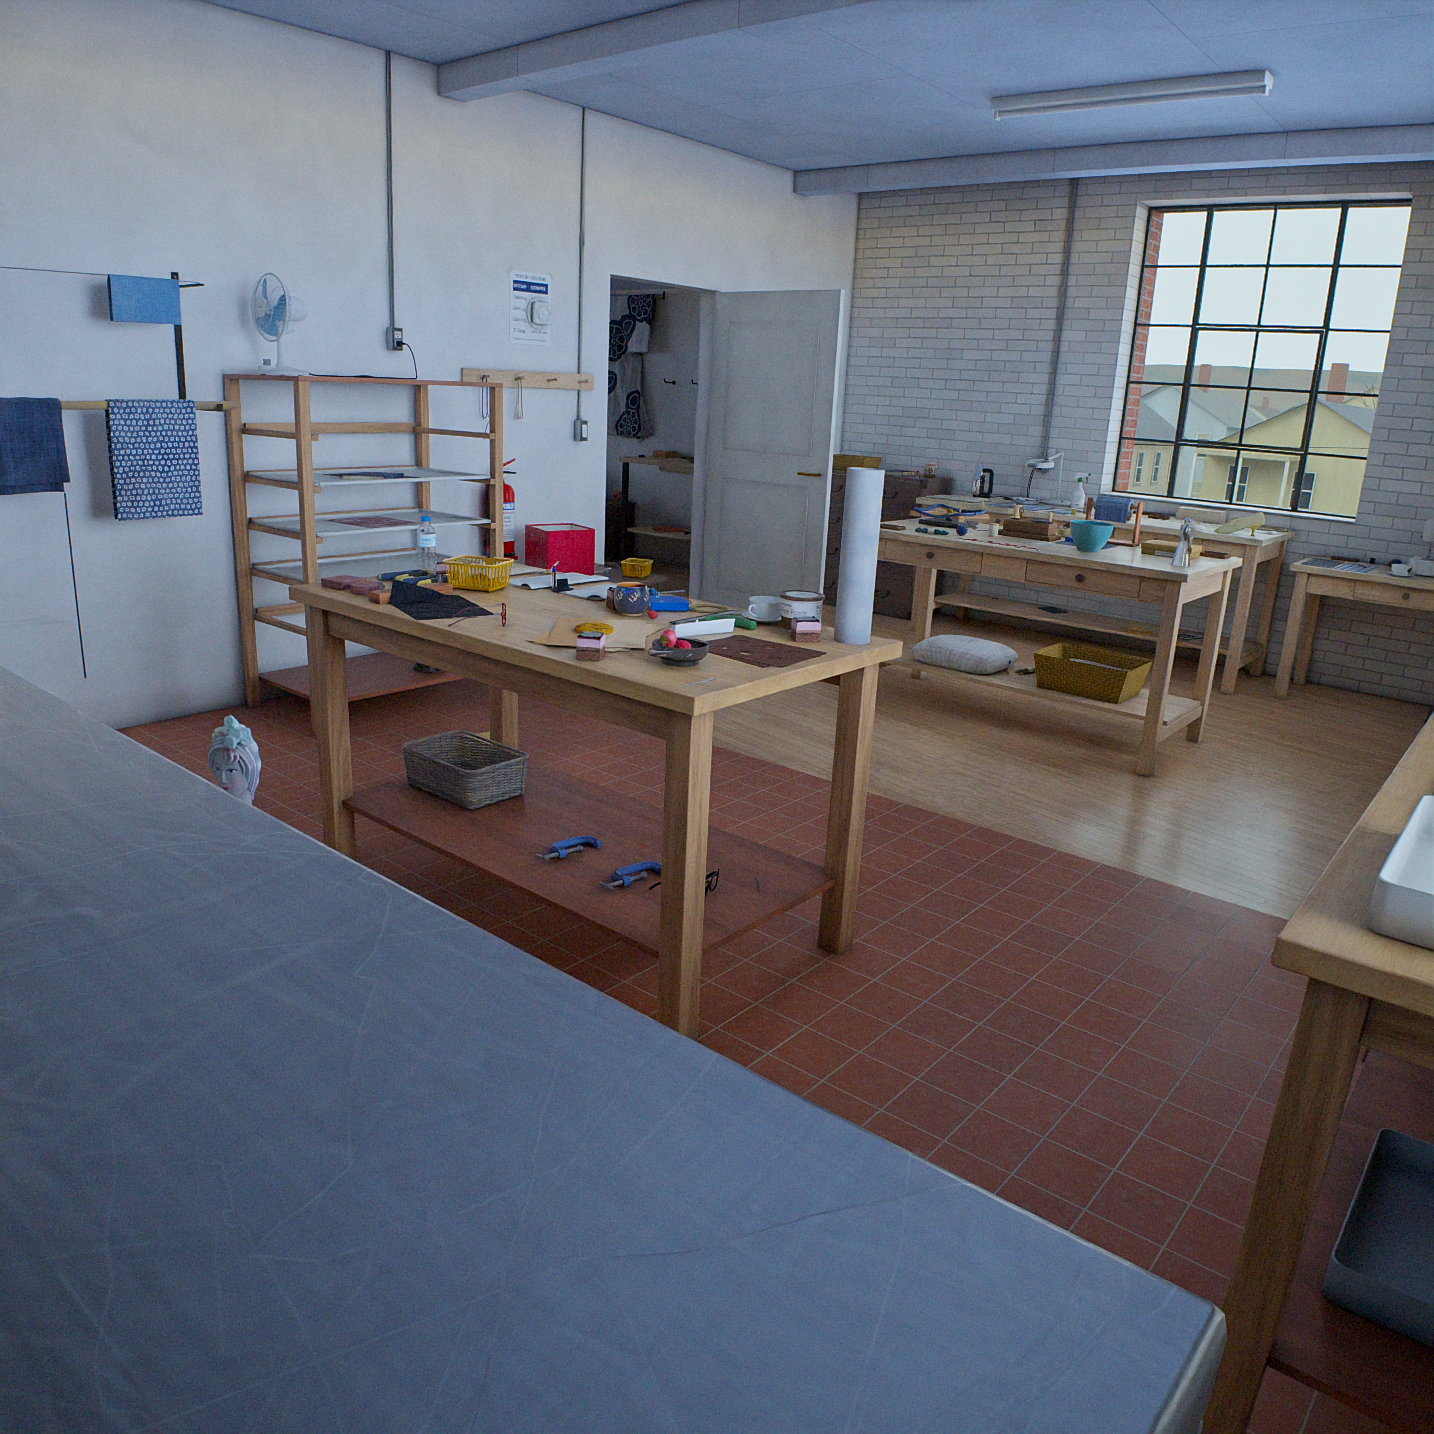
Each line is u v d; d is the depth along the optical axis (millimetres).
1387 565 5886
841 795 2826
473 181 5168
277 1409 74
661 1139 105
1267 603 6272
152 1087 107
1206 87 4396
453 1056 116
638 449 9336
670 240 6256
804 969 2859
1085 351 6758
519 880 2788
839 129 5774
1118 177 6410
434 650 2772
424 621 2704
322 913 145
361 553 5119
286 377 4133
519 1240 91
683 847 2310
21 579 4046
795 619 2680
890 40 4257
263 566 4707
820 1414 76
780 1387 78
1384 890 1265
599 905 2676
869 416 7840
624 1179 99
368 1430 73
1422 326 5572
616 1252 90
